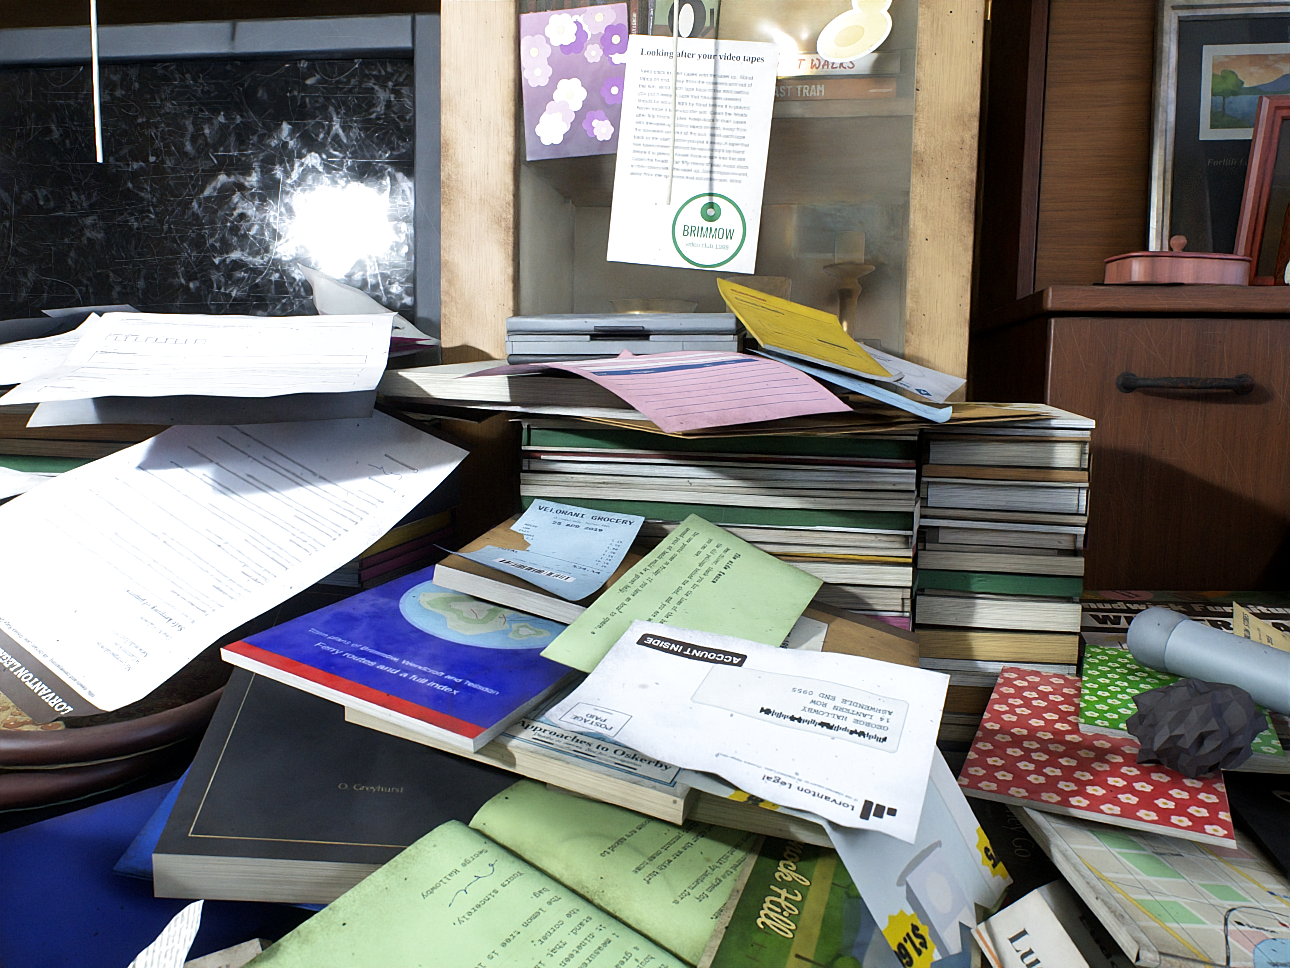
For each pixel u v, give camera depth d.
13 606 0.575
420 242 1.062
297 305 1.096
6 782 0.488
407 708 0.461
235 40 1.073
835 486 0.677
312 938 0.377
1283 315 0.924
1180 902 0.420
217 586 0.593
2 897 0.416
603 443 0.702
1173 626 0.629
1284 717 0.598
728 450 0.690
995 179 1.245
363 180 1.078
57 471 0.817
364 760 0.491
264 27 1.067
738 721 0.451
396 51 1.052
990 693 0.719
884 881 0.400
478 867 0.419
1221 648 0.603
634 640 0.516
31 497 0.648
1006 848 0.611
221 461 0.696
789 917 0.422
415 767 0.493
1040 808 0.479
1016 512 0.707
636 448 0.699
